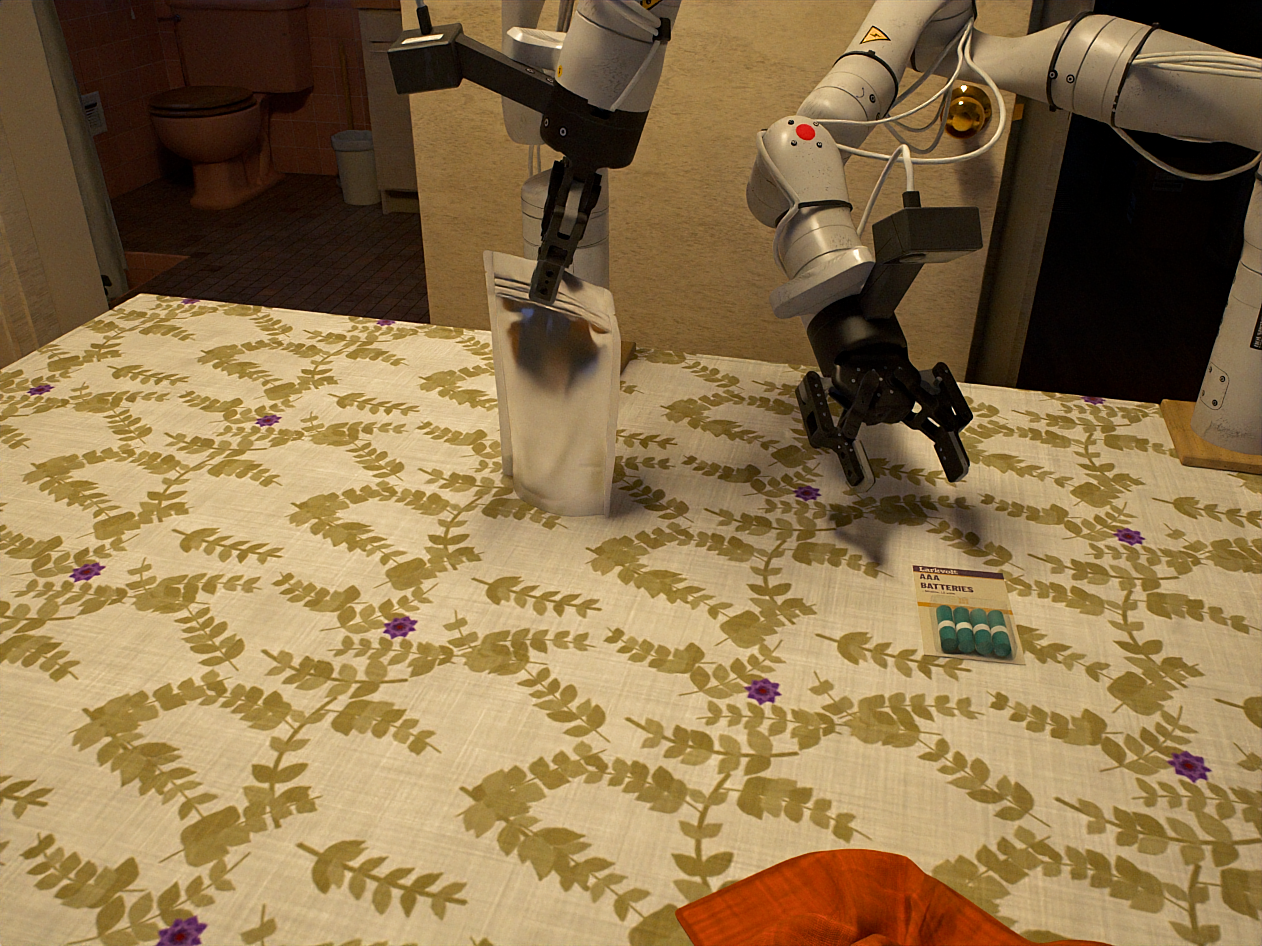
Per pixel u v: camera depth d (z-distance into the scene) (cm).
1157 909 59.8
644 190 161.7
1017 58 107.5
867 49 104.5
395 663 77.6
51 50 324.4
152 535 91.9
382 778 68.0
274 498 97.3
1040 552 90.3
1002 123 103.3
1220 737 71.5
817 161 94.7
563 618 82.3
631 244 166.6
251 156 434.6
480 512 95.3
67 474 100.8
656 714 73.2
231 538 91.6
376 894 60.5
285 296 336.1
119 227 396.4
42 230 227.3
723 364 123.0
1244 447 102.5
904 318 158.0
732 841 63.8
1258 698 74.8
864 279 87.5
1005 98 139.6
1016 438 107.8
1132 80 99.1
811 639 80.2
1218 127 99.8
